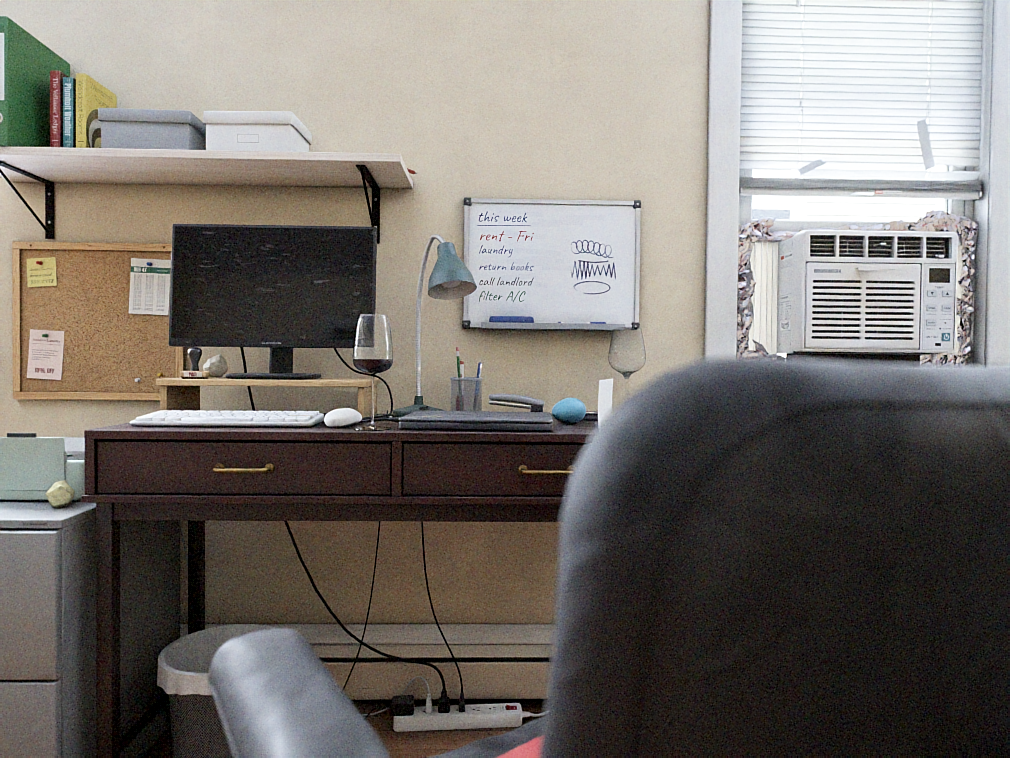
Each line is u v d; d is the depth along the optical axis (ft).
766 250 6.210
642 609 0.866
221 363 5.464
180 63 5.904
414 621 6.054
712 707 0.868
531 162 5.999
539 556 6.070
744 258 6.176
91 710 4.454
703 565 0.840
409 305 5.997
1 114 5.050
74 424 5.944
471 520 4.355
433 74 5.962
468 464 4.308
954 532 0.940
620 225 5.996
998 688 1.051
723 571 0.839
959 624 0.975
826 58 6.130
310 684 1.550
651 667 0.870
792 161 6.132
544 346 6.035
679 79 6.017
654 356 6.062
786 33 6.116
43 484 4.574
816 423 0.862
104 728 4.304
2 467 4.561
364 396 5.108
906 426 0.902
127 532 4.876
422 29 5.952
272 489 4.280
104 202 5.911
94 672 4.484
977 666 1.012
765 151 6.131
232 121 5.264
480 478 4.312
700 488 0.842
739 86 5.990
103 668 4.296
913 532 0.909
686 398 0.891
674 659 0.860
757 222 6.156
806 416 0.864
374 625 6.015
